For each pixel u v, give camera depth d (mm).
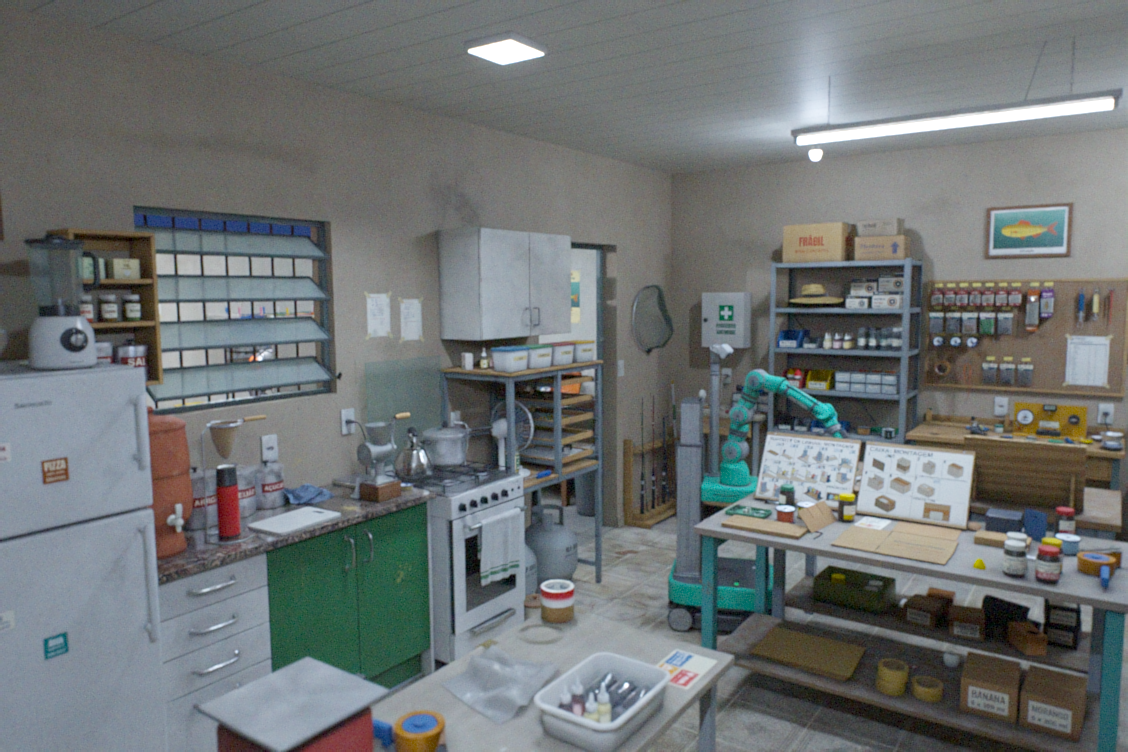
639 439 6138
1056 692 2778
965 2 2586
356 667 3262
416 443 3761
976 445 3298
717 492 4104
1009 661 3011
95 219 2806
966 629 3493
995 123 4495
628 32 2858
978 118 3135
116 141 2850
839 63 3273
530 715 1814
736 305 5960
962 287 5184
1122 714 3281
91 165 2785
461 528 3573
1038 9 2657
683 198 6297
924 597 3745
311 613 3062
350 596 3217
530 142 4824
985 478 3362
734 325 5982
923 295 5344
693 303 6328
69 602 2175
